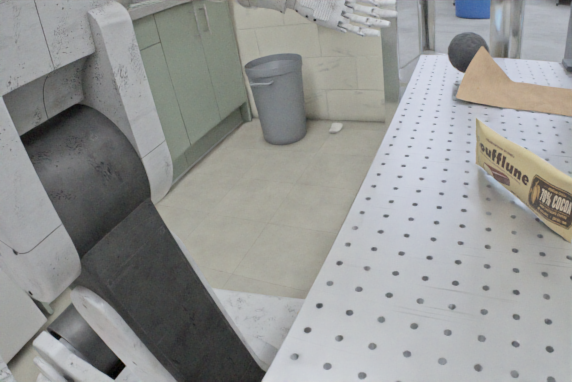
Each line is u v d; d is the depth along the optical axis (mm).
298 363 257
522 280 277
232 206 1739
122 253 370
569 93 557
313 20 624
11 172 252
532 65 699
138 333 376
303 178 1841
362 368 245
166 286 412
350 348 261
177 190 1944
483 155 392
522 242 311
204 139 2220
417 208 380
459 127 511
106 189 343
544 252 295
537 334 234
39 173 297
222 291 795
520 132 474
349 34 2006
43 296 315
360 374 245
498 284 280
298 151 2082
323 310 294
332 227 1501
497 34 1258
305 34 2110
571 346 218
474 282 287
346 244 357
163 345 398
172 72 1811
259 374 531
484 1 4381
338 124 2239
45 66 277
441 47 3487
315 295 309
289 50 2208
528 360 220
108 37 313
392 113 1753
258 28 2204
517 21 1600
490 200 373
